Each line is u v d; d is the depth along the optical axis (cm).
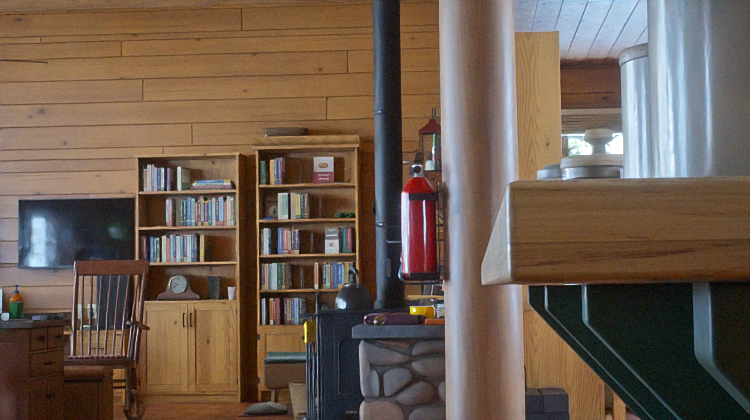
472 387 383.2
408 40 1046.3
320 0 898.2
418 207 393.2
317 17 1052.9
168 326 1015.0
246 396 1033.2
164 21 1062.0
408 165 1040.6
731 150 68.0
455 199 389.3
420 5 1047.3
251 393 1037.5
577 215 50.3
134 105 1059.7
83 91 1063.5
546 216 50.4
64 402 781.8
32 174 1062.6
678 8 70.7
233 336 1010.0
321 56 1050.8
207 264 1026.3
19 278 1058.6
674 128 70.8
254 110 1052.2
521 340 390.1
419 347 533.6
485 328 383.0
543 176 164.1
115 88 1061.7
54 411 739.6
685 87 70.1
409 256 393.3
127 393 845.2
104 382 788.3
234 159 1047.7
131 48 1062.6
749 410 56.7
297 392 866.5
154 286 1046.5
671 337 114.4
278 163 1021.7
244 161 1044.2
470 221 385.8
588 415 564.4
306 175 1045.1
